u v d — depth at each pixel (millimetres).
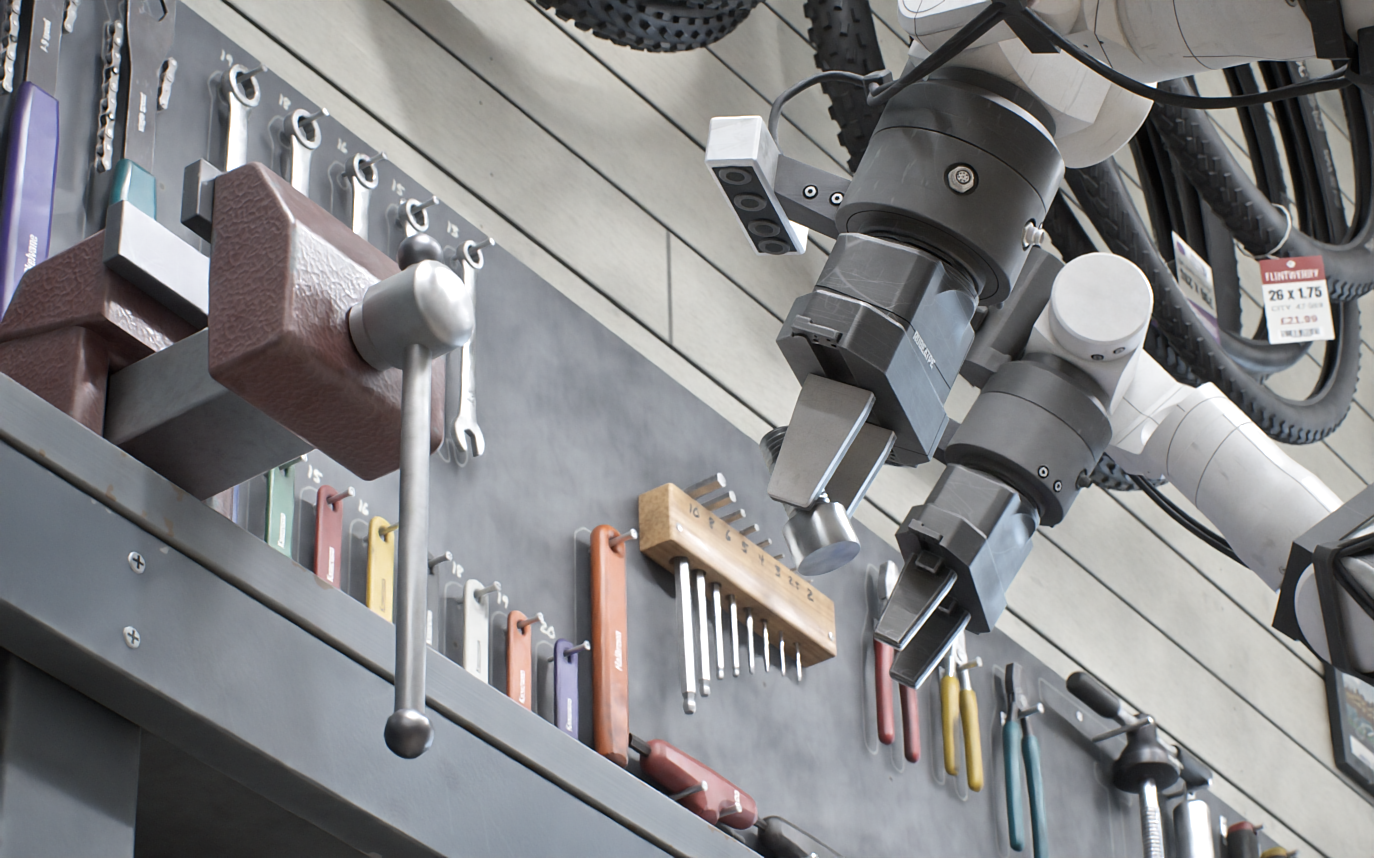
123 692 1213
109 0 2355
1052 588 3307
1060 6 1586
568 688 2494
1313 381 4110
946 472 2260
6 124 2216
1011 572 2291
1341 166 4486
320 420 1269
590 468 2658
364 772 1296
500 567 2509
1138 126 1681
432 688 1347
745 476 2852
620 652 2557
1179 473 2282
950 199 1605
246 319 1246
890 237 1620
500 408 2583
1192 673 3512
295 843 1437
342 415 1267
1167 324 3034
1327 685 3798
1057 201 3097
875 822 2828
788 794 2730
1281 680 3704
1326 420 3234
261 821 1421
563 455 2633
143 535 1237
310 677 1289
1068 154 1692
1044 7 1586
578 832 1398
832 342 1568
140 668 1210
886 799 2857
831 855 2697
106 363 1309
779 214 1683
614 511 2665
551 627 2537
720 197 3031
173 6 2377
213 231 1282
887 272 1594
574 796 1406
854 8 3121
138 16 2339
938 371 1631
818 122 3244
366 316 1253
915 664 2268
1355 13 1485
